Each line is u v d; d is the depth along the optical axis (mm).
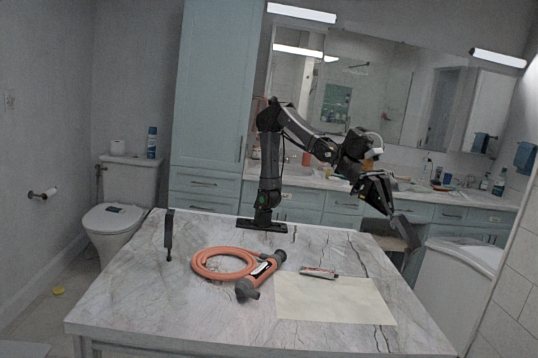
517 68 2540
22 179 1661
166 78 2380
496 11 2398
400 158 2690
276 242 1094
